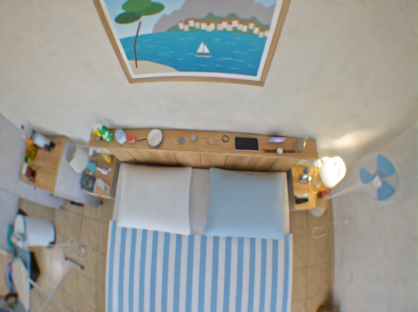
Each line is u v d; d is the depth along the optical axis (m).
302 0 0.322
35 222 1.251
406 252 0.531
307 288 1.425
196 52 0.515
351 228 1.264
